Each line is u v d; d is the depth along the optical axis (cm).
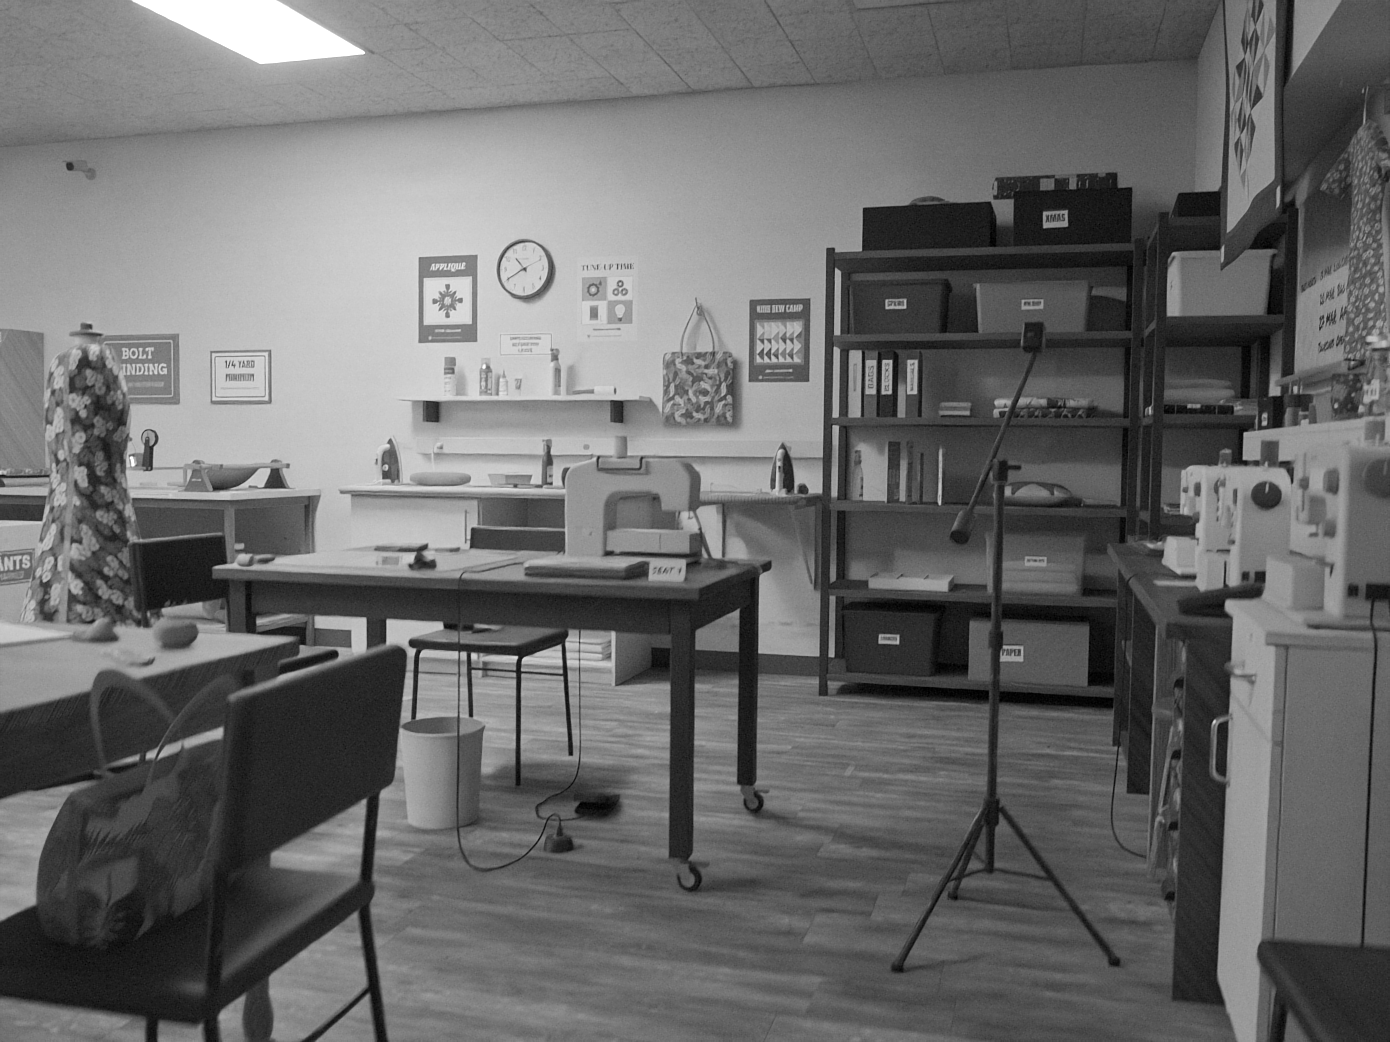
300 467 668.6
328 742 153.9
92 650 191.9
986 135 560.9
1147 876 312.0
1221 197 427.1
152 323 690.0
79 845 147.6
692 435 606.9
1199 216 450.0
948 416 536.5
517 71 566.5
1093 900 298.4
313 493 659.0
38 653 188.3
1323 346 387.6
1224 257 420.8
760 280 593.4
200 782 164.2
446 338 640.4
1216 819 238.7
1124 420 508.1
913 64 549.8
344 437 660.1
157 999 139.7
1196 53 526.8
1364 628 196.0
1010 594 532.2
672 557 353.2
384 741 169.7
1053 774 417.1
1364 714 188.7
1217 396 499.8
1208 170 492.4
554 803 377.1
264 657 197.9
